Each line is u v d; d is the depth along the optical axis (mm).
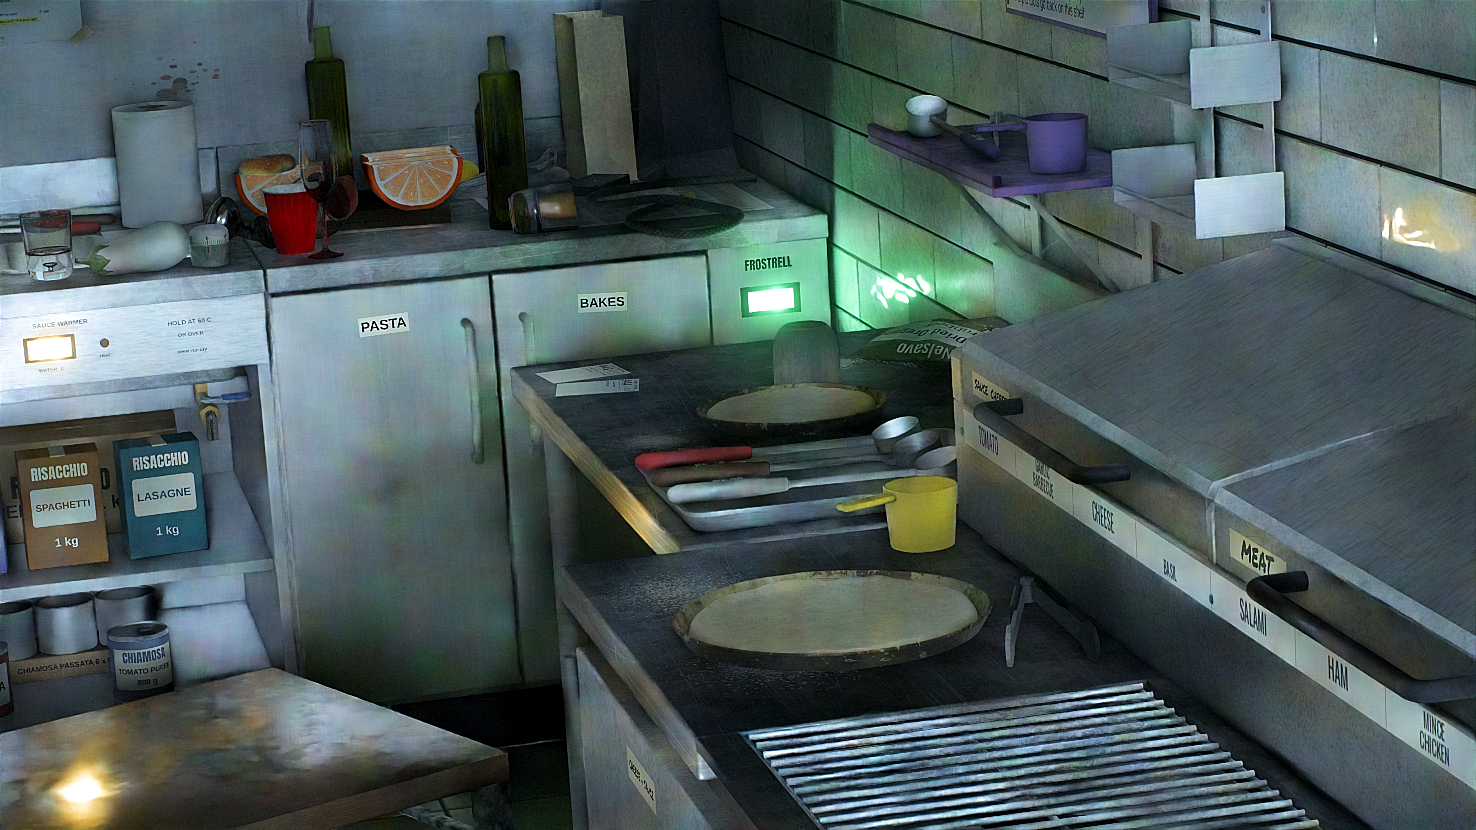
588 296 5782
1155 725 3024
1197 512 3024
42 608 6053
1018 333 3647
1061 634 3298
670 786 3236
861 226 5671
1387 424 3033
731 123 6333
